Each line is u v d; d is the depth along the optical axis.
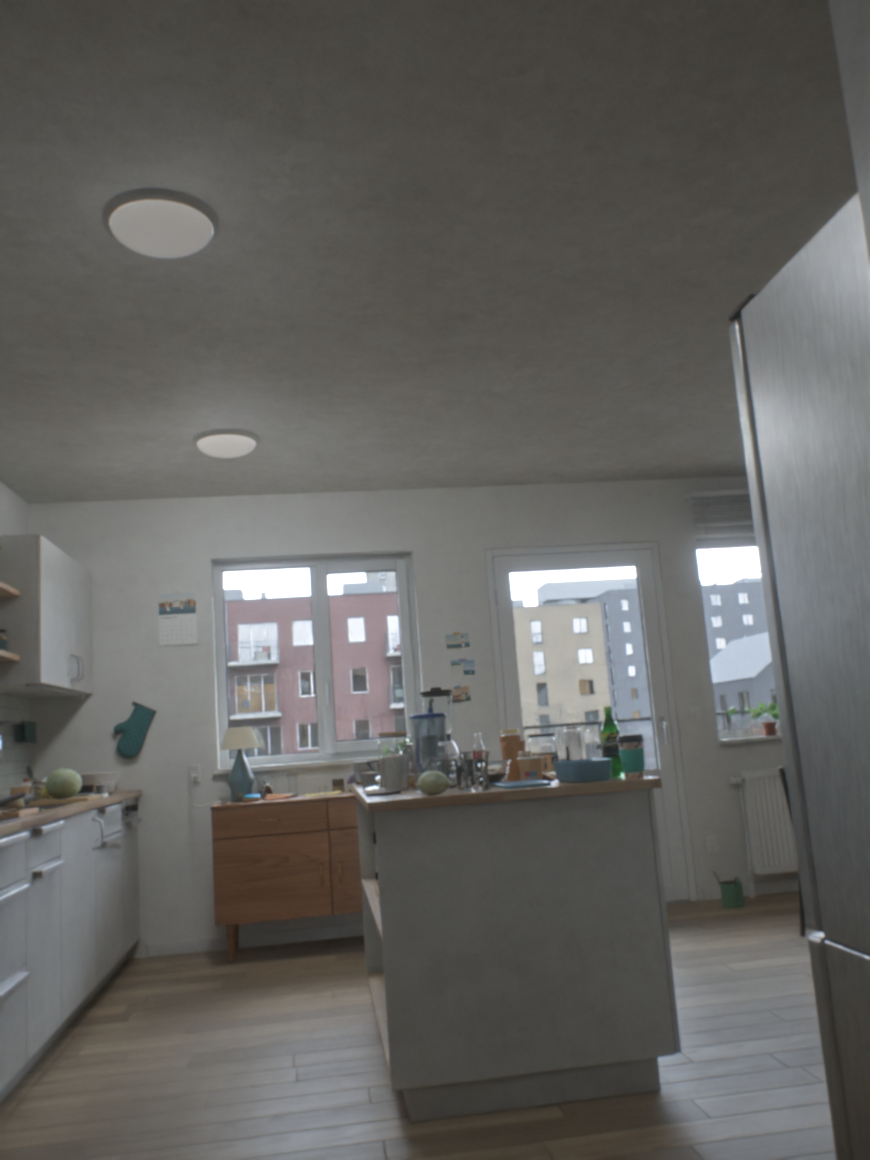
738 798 5.799
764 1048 3.103
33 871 3.359
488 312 3.476
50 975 3.508
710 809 5.765
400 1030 2.728
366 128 2.380
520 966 2.800
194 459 4.957
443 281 3.213
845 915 1.593
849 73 1.260
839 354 1.527
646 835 2.913
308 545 5.728
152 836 5.335
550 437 5.032
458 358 3.881
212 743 5.462
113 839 4.530
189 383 3.934
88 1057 3.534
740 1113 2.613
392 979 2.749
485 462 5.409
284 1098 2.976
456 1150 2.513
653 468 5.807
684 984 3.914
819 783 1.654
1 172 2.448
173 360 3.693
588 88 2.292
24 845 3.279
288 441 4.778
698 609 5.973
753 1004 3.578
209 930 5.289
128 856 5.030
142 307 3.239
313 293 3.230
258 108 2.276
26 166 2.431
